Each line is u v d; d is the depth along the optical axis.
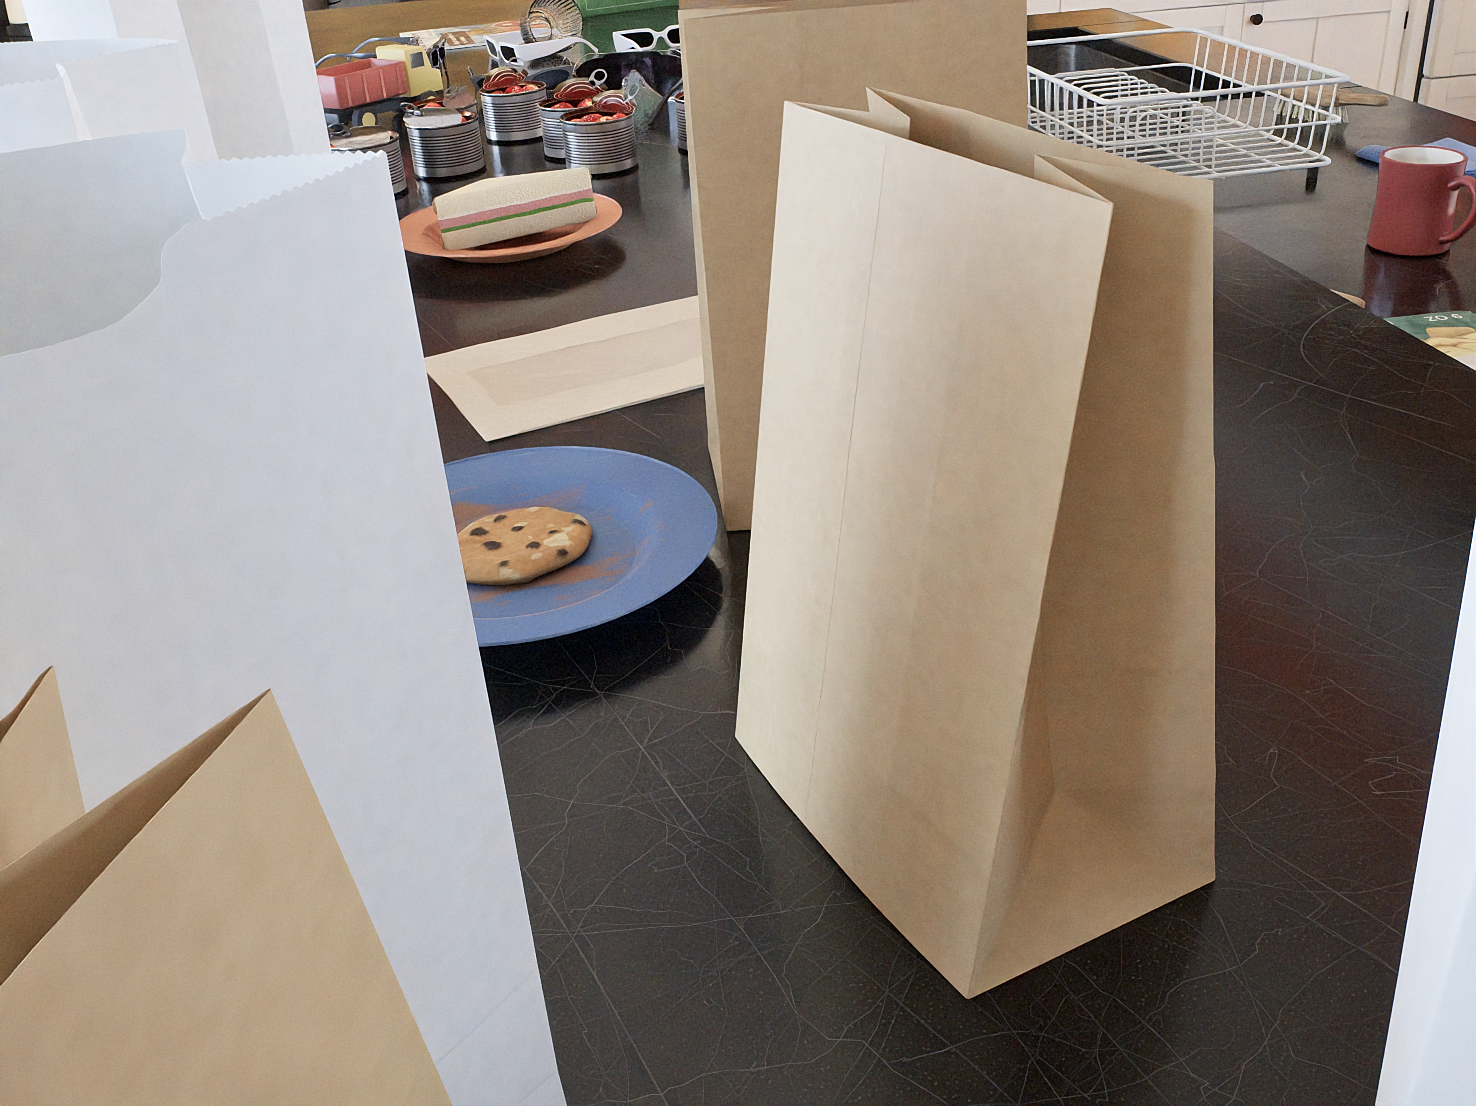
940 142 0.437
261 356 0.234
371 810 0.283
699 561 0.639
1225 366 0.857
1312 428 0.772
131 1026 0.140
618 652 0.615
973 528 0.388
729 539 0.700
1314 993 0.423
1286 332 0.901
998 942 0.435
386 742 0.282
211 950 0.151
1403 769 0.512
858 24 0.625
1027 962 0.438
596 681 0.596
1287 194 1.630
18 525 0.214
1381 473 0.720
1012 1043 0.414
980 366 0.375
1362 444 0.751
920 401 0.403
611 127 1.354
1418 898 0.134
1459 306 1.278
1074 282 0.337
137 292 0.314
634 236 1.183
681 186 1.321
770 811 0.514
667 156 1.432
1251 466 0.736
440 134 1.382
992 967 0.433
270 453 0.241
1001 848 0.409
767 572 0.506
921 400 0.402
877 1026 0.423
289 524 0.248
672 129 1.544
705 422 0.830
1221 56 2.393
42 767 0.169
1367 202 1.584
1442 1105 0.121
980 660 0.395
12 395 0.206
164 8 0.722
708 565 0.678
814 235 0.442
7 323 0.305
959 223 0.374
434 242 1.168
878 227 0.409
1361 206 1.572
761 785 0.528
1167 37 2.584
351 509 0.259
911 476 0.412
